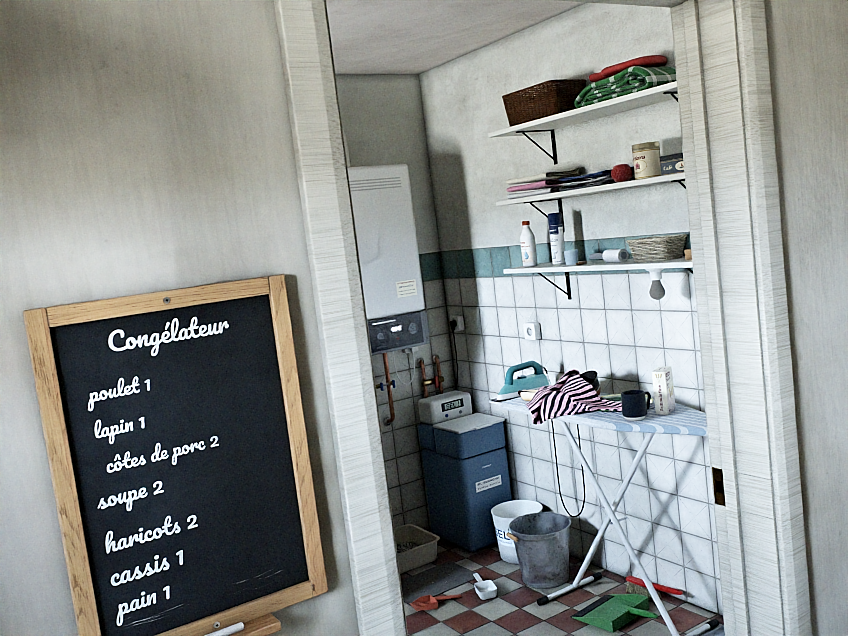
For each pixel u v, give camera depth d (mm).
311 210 1045
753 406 1607
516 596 3566
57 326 890
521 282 3905
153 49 950
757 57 1526
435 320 4447
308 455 1047
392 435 4317
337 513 1092
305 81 1037
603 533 3349
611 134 3278
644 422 2873
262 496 1022
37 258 889
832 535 1720
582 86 3290
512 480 4219
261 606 1017
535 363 3653
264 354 1019
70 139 904
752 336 1584
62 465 890
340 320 1071
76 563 899
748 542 1668
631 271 3304
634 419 2896
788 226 1615
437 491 4256
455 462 4067
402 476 4355
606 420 2963
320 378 1074
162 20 955
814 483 1681
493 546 4145
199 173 983
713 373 1676
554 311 3737
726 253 1604
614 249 3161
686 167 1652
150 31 948
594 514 3725
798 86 1622
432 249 4426
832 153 1690
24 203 881
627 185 2933
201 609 983
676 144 3019
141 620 945
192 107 976
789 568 1619
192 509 975
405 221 3864
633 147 2975
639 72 2837
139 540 942
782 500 1603
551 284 3726
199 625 975
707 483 3147
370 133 4206
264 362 1019
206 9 983
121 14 931
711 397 1690
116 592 930
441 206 4371
